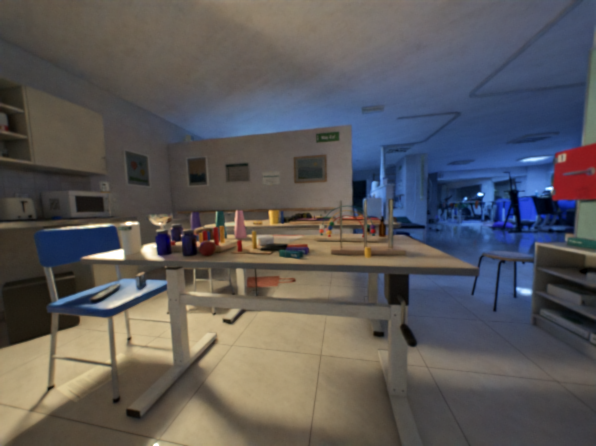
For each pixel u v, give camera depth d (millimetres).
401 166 7170
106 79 2516
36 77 2106
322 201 3254
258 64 2328
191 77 2522
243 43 2028
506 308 1848
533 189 9246
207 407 995
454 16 1799
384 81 2711
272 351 1374
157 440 858
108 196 2332
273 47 2089
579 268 1487
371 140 5129
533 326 1570
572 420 891
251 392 1070
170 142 3762
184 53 2136
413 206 6768
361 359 1280
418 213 6711
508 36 2031
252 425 907
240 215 1313
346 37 1990
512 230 6796
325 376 1159
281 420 925
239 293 1974
